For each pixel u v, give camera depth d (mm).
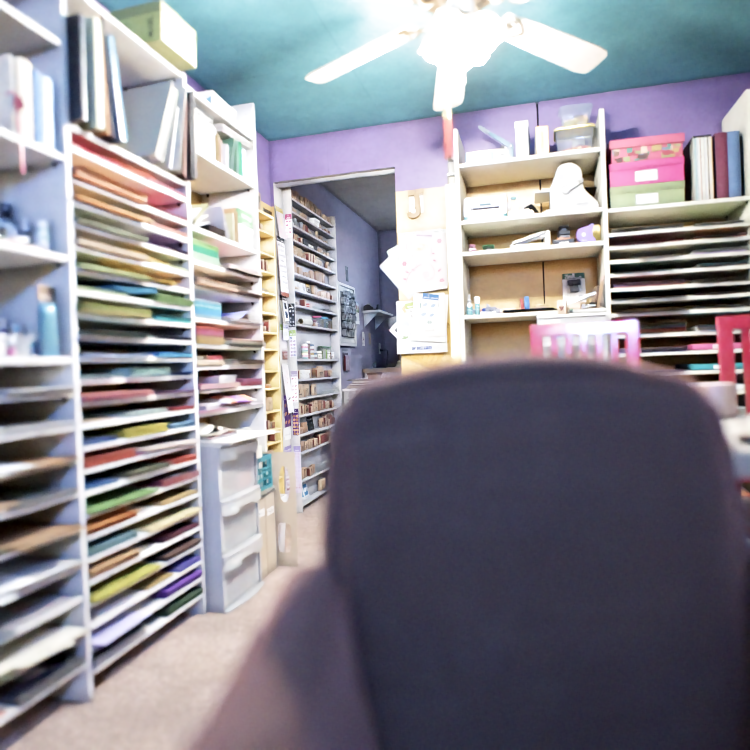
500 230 3091
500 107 3213
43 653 1470
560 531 746
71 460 1603
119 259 1818
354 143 3437
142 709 1590
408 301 3362
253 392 2762
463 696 715
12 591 1407
